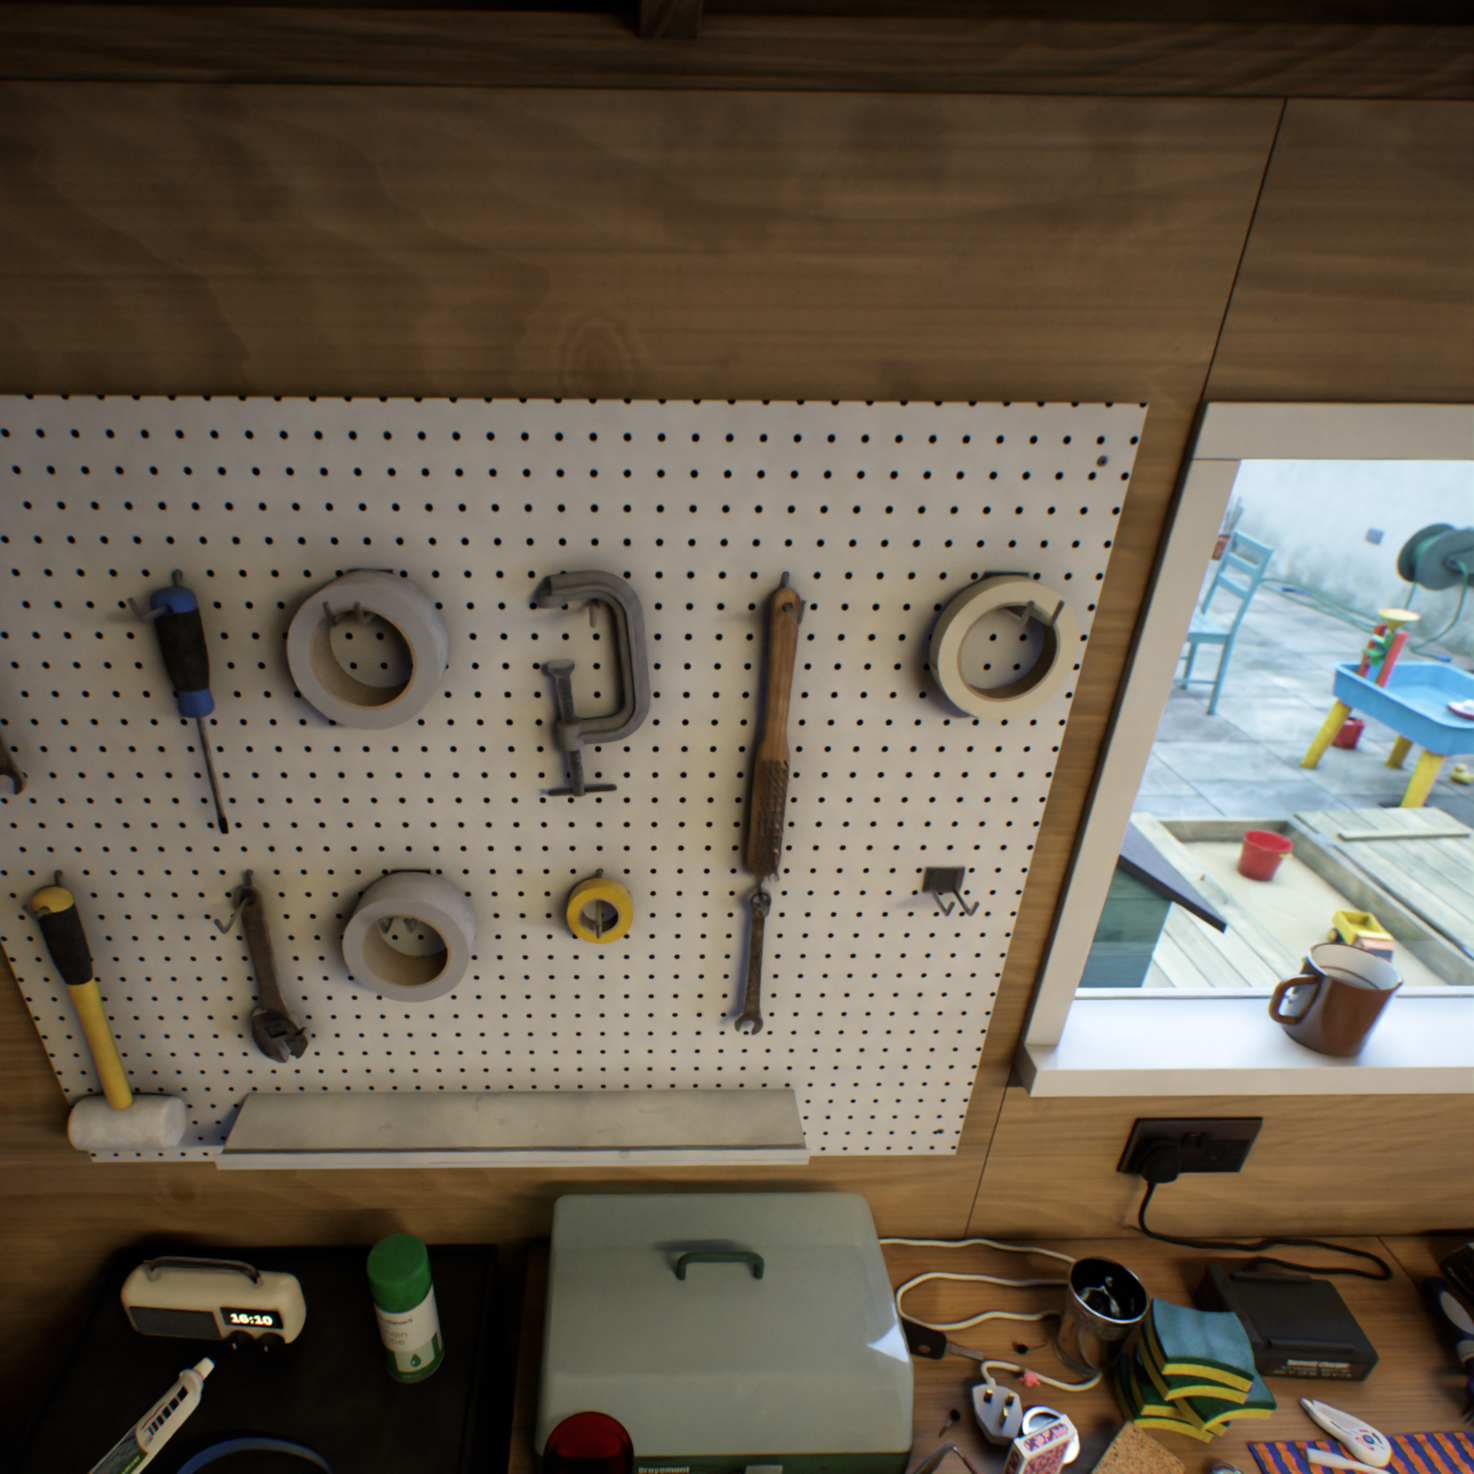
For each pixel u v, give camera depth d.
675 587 0.755
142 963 0.935
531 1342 1.084
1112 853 0.905
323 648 0.743
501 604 0.760
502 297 0.671
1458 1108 1.109
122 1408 1.026
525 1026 0.986
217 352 0.685
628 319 0.679
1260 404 0.706
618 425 0.694
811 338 0.688
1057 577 0.757
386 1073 1.016
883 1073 1.031
